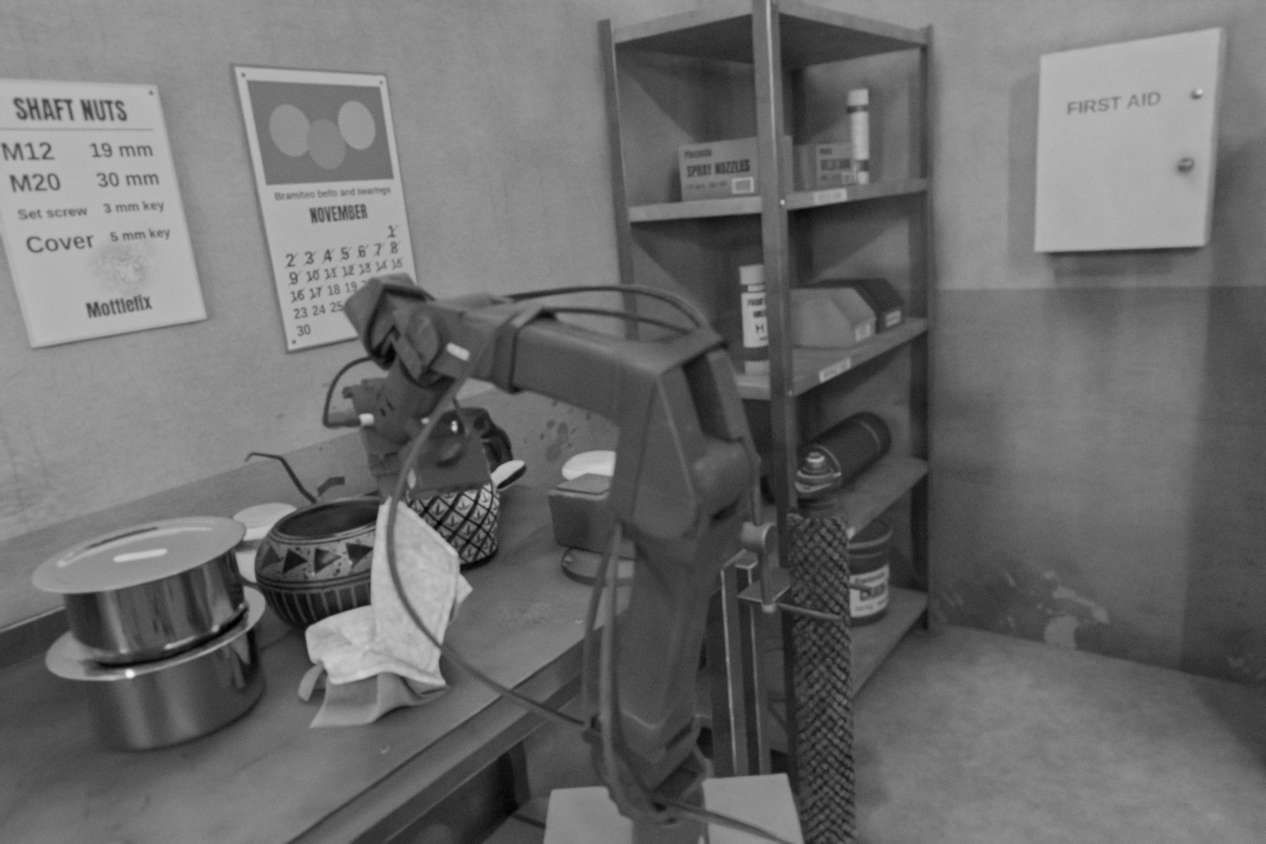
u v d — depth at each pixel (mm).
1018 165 2332
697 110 2179
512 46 1666
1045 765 2100
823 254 2714
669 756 729
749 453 661
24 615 1094
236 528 931
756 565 1668
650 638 690
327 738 866
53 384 1098
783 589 1624
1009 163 2343
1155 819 1900
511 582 1187
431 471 762
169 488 1224
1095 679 2426
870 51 2304
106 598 821
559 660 993
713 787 881
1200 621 2363
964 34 2326
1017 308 2427
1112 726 2220
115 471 1165
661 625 680
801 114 2564
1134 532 2401
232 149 1253
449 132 1564
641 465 621
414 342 740
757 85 1675
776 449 1861
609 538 670
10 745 903
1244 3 1978
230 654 889
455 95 1567
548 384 684
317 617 1002
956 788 2049
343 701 920
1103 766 2079
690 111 2155
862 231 2624
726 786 880
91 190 1106
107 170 1119
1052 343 2398
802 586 1564
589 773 2062
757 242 2474
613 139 1897
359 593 1000
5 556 1072
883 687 2478
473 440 792
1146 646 2461
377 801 802
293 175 1324
